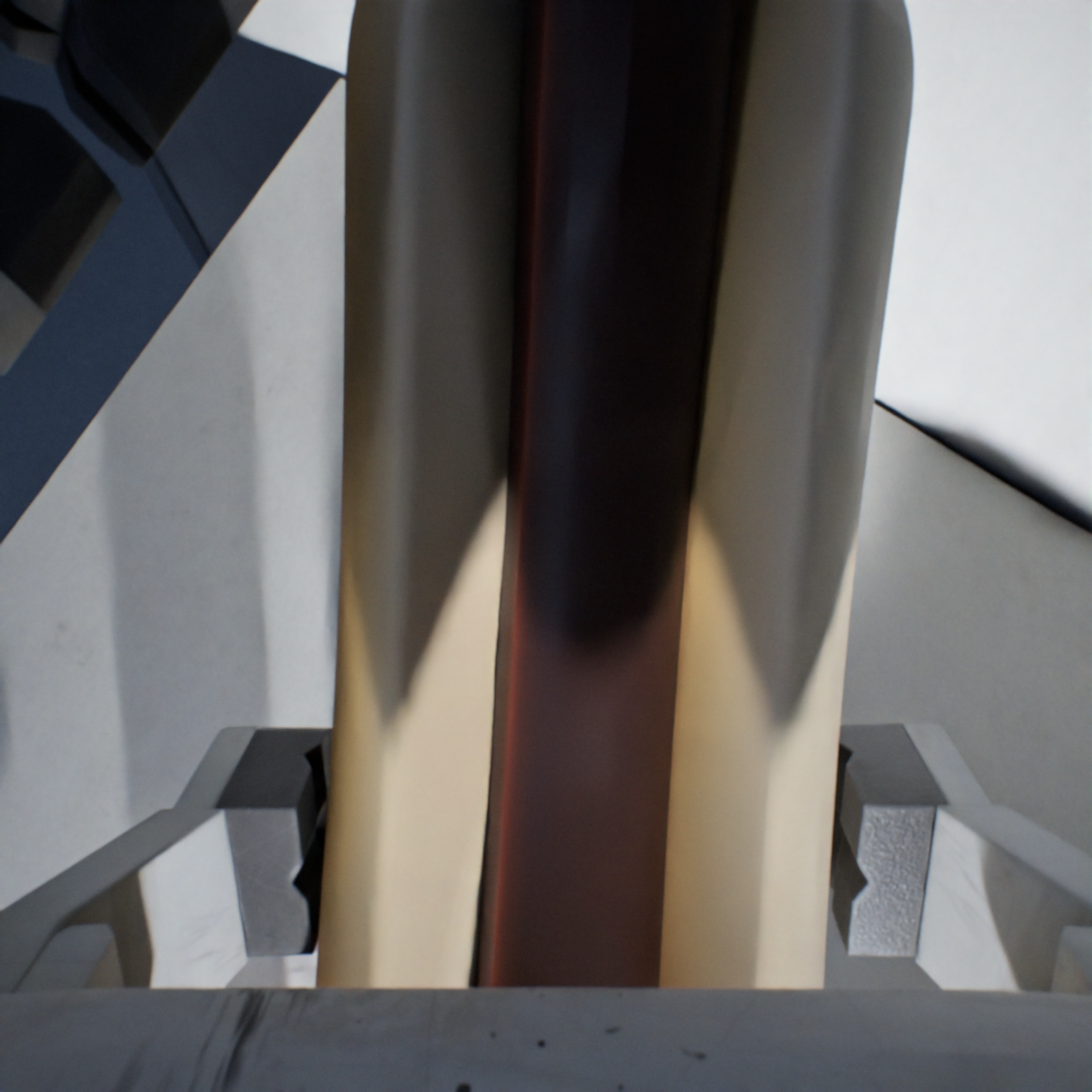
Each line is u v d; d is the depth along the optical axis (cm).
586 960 9.4
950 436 37.2
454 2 8.2
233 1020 6.3
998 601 35.1
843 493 9.1
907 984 31.1
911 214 30.2
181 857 9.4
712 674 9.6
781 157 8.4
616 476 9.1
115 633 36.6
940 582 35.5
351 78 8.8
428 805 9.5
